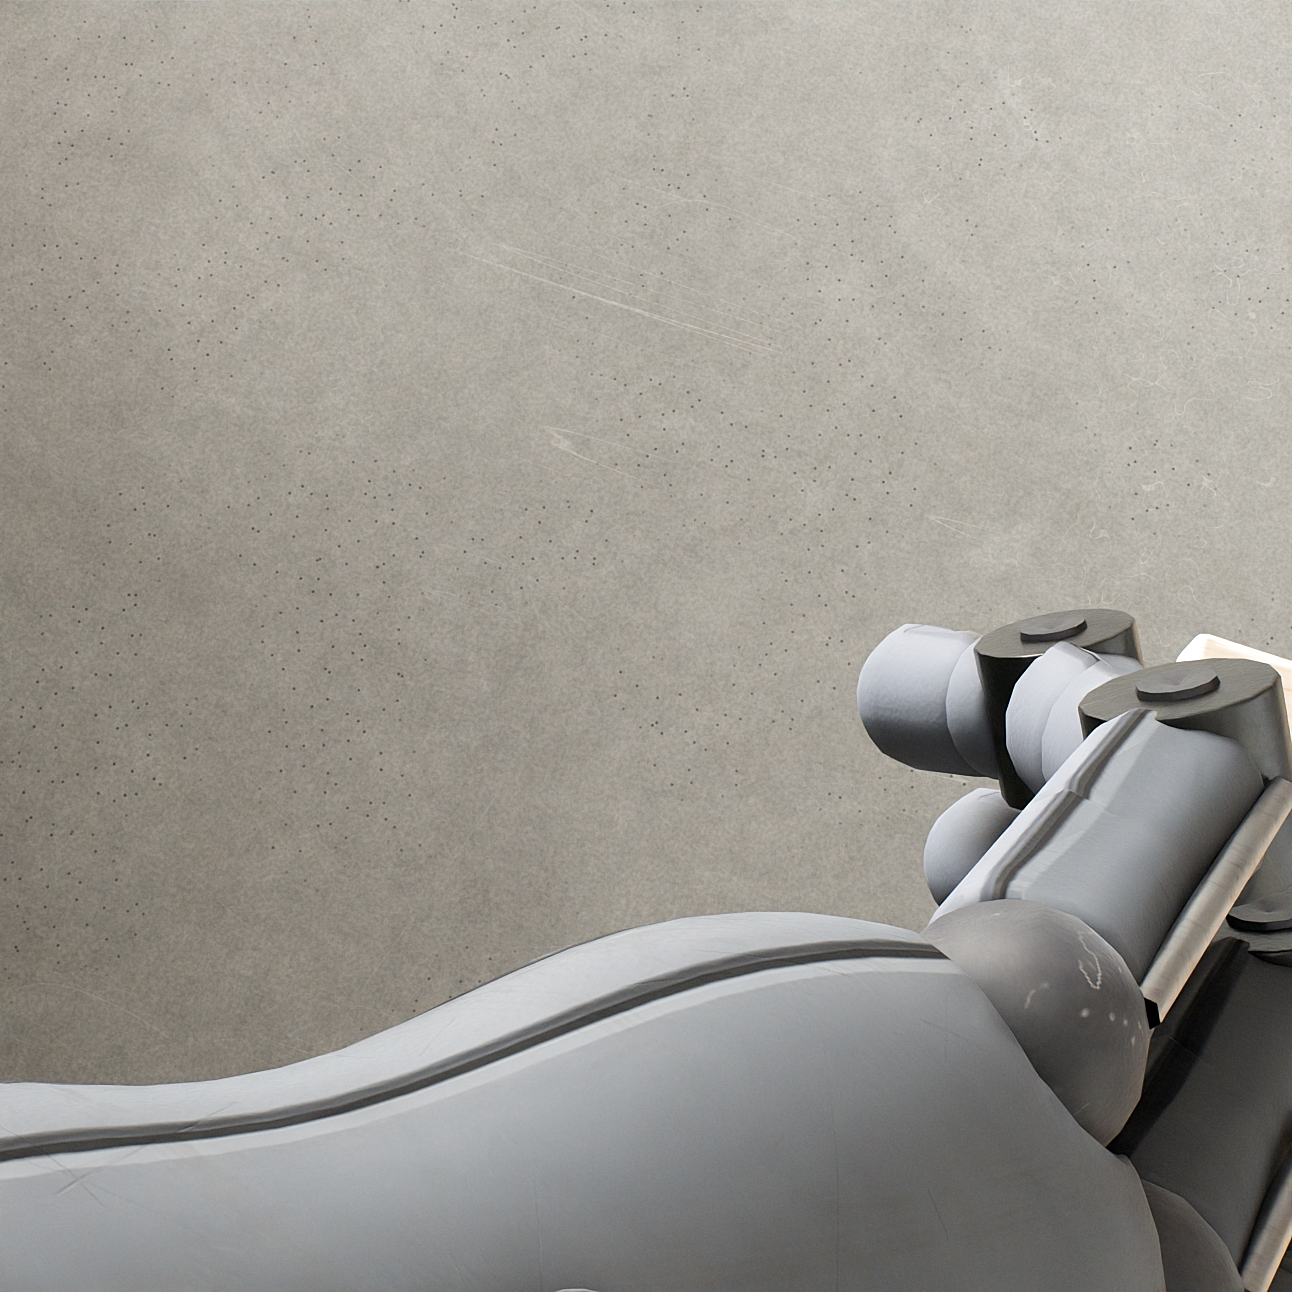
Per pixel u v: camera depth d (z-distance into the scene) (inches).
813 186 60.04
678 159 60.10
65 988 55.48
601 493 58.25
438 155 59.98
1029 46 60.97
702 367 58.98
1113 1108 4.95
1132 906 5.32
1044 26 61.09
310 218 59.55
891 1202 4.44
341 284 59.21
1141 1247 4.88
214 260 59.26
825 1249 4.35
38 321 58.83
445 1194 4.13
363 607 57.52
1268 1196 5.70
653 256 59.55
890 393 58.95
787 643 57.58
